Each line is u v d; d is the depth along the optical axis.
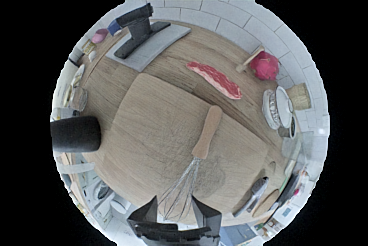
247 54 0.202
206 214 0.070
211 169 0.157
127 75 0.165
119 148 0.140
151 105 0.149
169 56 0.176
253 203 0.188
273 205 0.212
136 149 0.144
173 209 0.147
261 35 0.104
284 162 0.213
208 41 0.188
